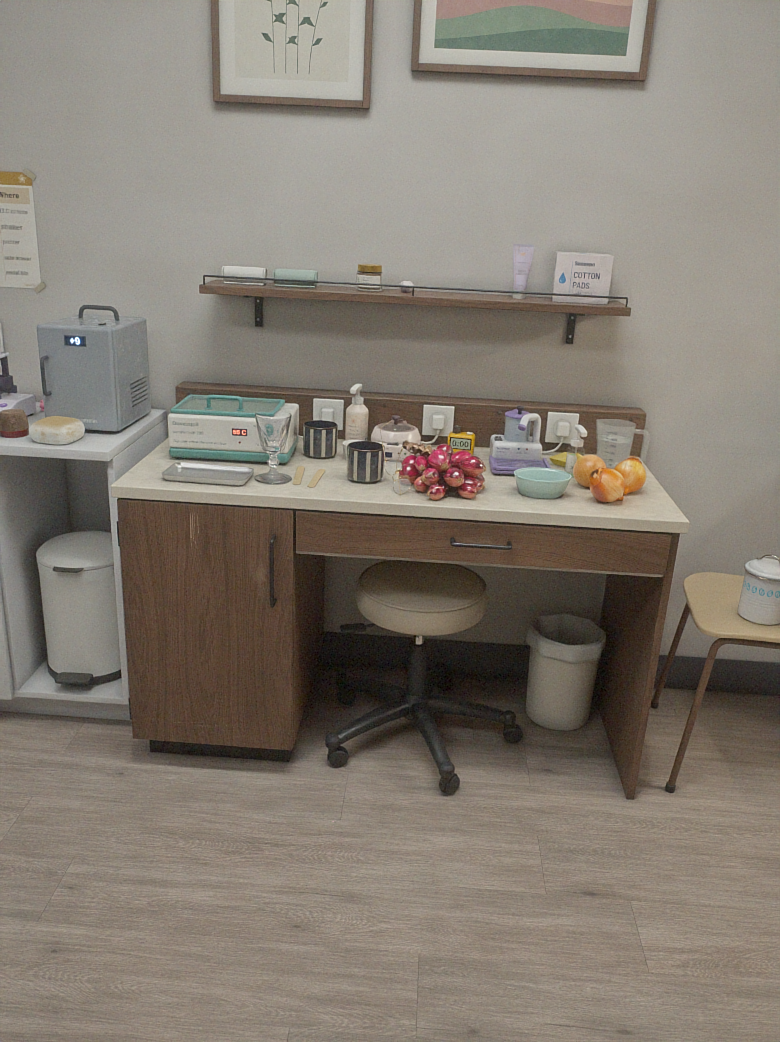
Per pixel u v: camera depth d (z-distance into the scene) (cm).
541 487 199.4
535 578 263.0
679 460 247.8
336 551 199.0
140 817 205.0
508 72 214.5
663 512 196.4
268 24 214.8
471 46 213.9
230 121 224.1
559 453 240.4
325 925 177.0
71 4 217.0
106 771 220.6
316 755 231.1
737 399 240.9
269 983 163.3
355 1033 154.3
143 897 181.8
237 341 243.5
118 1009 156.6
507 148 222.4
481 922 179.7
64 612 232.5
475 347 240.2
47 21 218.6
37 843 195.3
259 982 163.4
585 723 250.3
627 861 198.7
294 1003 159.5
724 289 231.2
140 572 203.7
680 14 210.0
